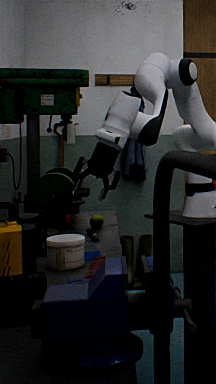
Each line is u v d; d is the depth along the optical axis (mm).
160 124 1750
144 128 1721
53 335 925
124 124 1649
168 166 847
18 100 2897
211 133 2177
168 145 4586
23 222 1382
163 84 1893
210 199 2229
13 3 3742
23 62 4184
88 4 4439
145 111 4543
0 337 1070
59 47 4397
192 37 5010
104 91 4473
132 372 917
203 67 5034
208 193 2233
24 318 1167
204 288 2233
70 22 4412
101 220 2158
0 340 1055
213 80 5054
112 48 4482
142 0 4527
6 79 2829
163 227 920
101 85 4468
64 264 1552
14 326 1127
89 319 937
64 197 2198
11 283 1156
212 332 2265
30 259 1362
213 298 2268
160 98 1843
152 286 952
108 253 1754
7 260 1429
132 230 4533
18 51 3945
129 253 4321
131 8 4510
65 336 929
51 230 2135
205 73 5038
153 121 1735
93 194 4465
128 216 4525
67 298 937
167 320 926
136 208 4537
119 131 1637
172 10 4579
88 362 914
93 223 2146
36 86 2893
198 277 2211
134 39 4518
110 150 1630
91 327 938
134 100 1665
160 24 4560
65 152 4416
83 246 1601
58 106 2920
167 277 925
